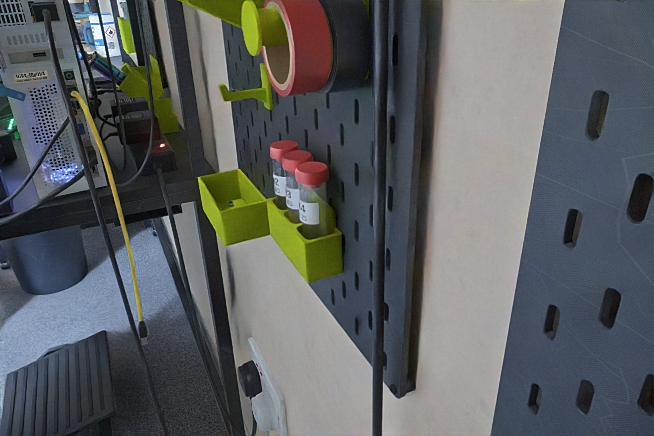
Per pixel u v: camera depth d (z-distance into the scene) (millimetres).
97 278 1888
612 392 174
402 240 284
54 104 673
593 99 157
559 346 192
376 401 335
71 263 1809
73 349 1407
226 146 701
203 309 1416
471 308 261
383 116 257
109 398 1225
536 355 205
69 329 1631
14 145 925
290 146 381
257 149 514
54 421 1198
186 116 723
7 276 1917
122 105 893
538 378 207
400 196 276
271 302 659
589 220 168
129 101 907
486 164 227
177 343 1558
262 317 729
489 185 228
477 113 225
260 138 501
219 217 507
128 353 1524
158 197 766
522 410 221
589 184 165
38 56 633
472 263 252
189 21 744
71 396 1258
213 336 1338
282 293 598
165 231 1984
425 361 318
